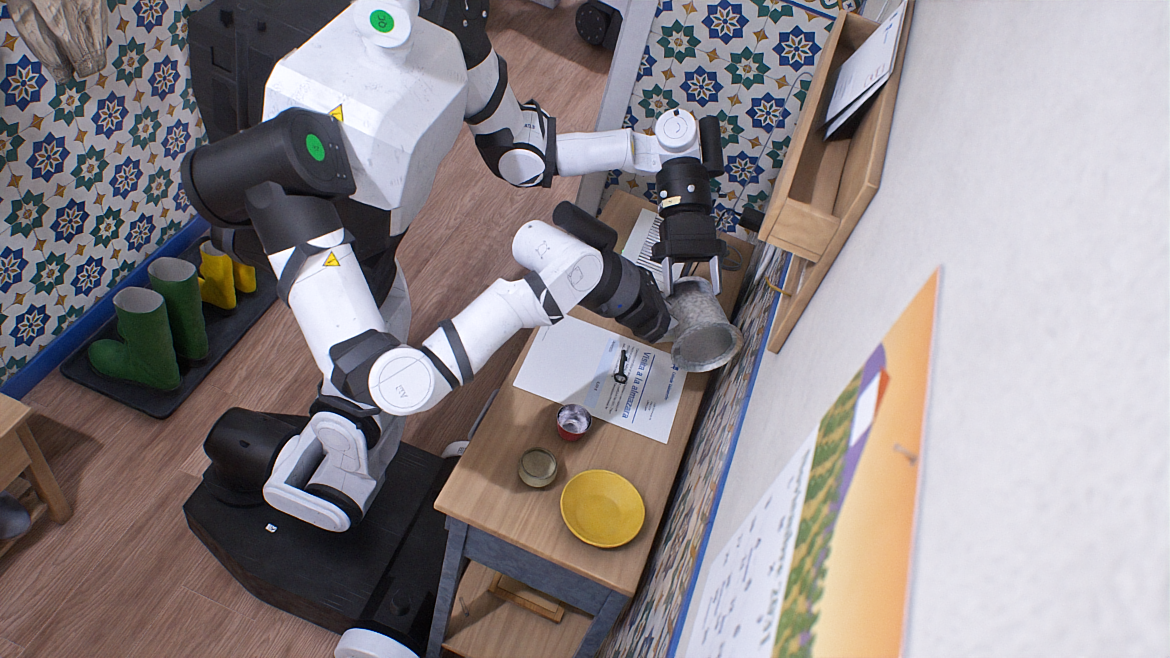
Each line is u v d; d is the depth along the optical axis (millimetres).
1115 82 368
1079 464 270
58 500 1924
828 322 777
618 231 1847
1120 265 297
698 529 1032
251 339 2434
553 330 1619
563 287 1031
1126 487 241
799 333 910
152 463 2129
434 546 1935
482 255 2847
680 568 1044
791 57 2198
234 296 2435
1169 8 346
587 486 1393
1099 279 308
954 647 300
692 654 724
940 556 342
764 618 550
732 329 1289
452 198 3001
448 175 3077
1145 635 209
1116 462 251
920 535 370
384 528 1962
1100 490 253
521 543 1323
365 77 1013
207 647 1876
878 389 517
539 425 1472
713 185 2548
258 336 2446
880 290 631
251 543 1875
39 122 1876
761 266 1593
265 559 1858
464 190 3042
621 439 1488
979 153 526
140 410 2198
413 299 2658
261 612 1949
